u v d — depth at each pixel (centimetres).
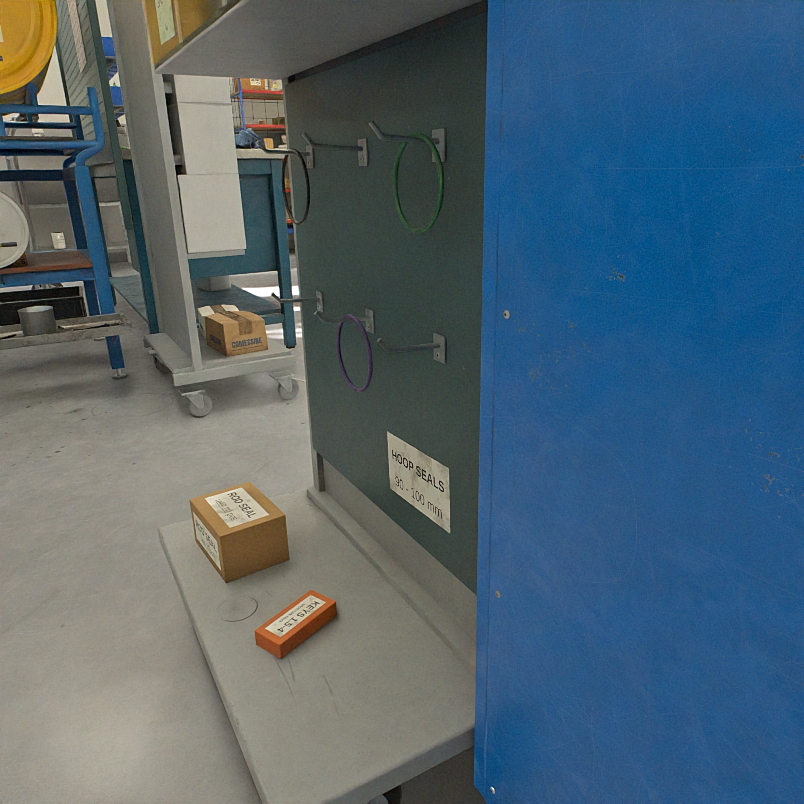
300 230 106.6
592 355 44.4
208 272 286.5
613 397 43.4
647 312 39.7
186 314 212.9
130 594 129.9
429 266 73.7
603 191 41.0
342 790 66.5
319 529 115.1
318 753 70.8
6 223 235.1
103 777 90.6
